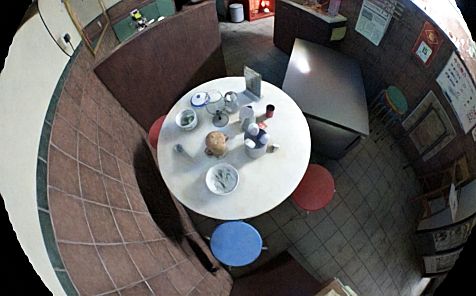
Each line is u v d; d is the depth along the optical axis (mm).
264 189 663
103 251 254
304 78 1147
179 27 952
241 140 768
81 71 549
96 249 232
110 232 348
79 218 243
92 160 469
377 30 910
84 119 505
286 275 646
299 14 1438
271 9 2699
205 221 1259
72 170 314
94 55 744
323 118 986
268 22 2644
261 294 550
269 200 641
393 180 1229
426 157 925
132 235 459
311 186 921
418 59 709
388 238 936
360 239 1026
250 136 735
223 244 797
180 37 1026
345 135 1033
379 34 918
